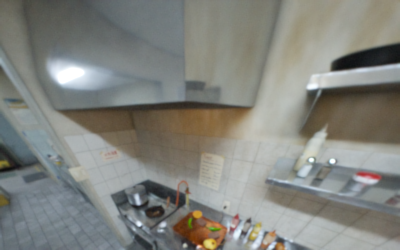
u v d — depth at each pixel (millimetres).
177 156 1176
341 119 521
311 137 599
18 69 716
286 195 791
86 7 352
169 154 1226
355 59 332
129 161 1436
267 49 526
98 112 1061
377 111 464
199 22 248
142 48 294
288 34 493
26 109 2740
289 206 814
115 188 1430
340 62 358
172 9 226
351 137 529
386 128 471
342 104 501
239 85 462
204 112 832
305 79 523
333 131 550
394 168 503
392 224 585
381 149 501
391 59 303
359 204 434
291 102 580
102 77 423
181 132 1019
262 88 613
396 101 434
